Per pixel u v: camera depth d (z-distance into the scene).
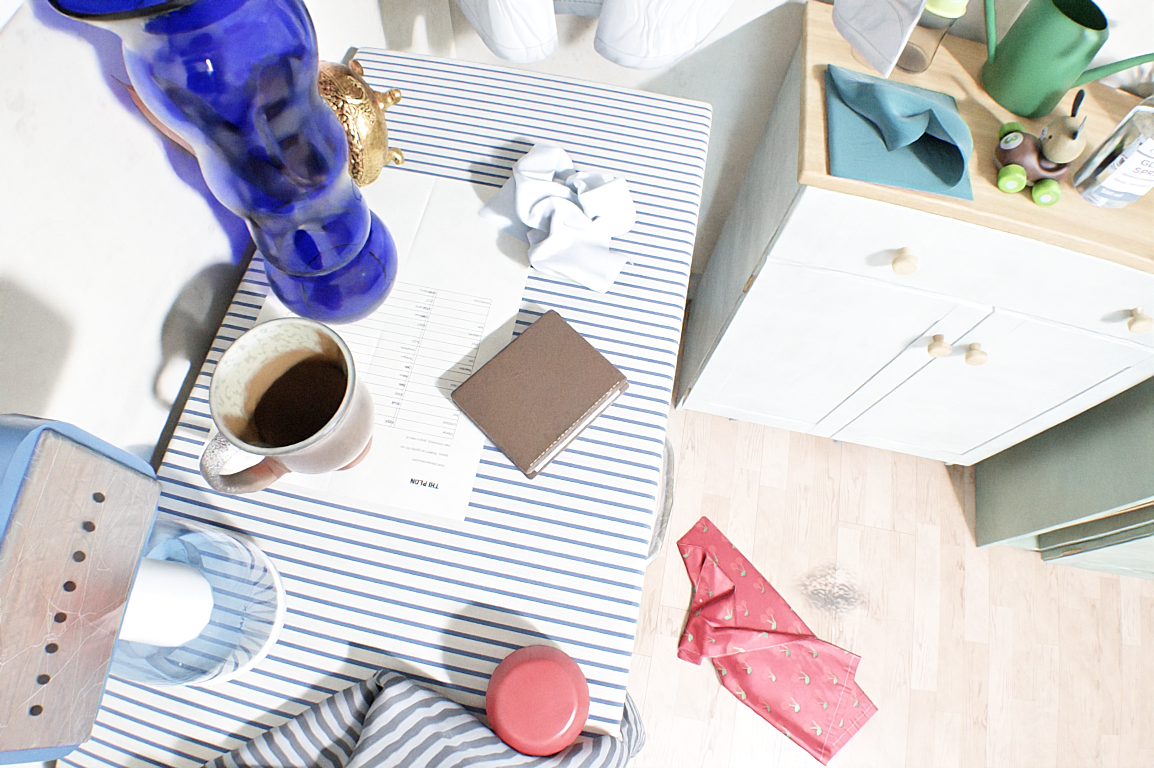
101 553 0.190
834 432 1.286
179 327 0.482
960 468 1.382
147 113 0.371
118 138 0.376
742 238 1.008
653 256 0.541
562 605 0.429
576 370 0.477
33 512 0.160
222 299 0.534
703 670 1.203
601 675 0.412
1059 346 0.840
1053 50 0.631
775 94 0.958
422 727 0.380
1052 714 1.178
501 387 0.469
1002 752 1.150
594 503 0.457
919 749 1.153
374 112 0.487
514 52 0.545
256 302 0.509
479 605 0.426
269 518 0.443
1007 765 1.140
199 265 0.492
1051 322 0.803
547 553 0.442
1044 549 1.229
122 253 0.404
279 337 0.382
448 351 0.498
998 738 1.161
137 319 0.432
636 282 0.530
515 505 0.454
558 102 0.606
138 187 0.405
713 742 1.153
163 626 0.303
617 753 0.389
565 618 0.425
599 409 0.474
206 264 0.501
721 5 0.524
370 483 0.455
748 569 1.279
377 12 0.699
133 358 0.436
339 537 0.440
